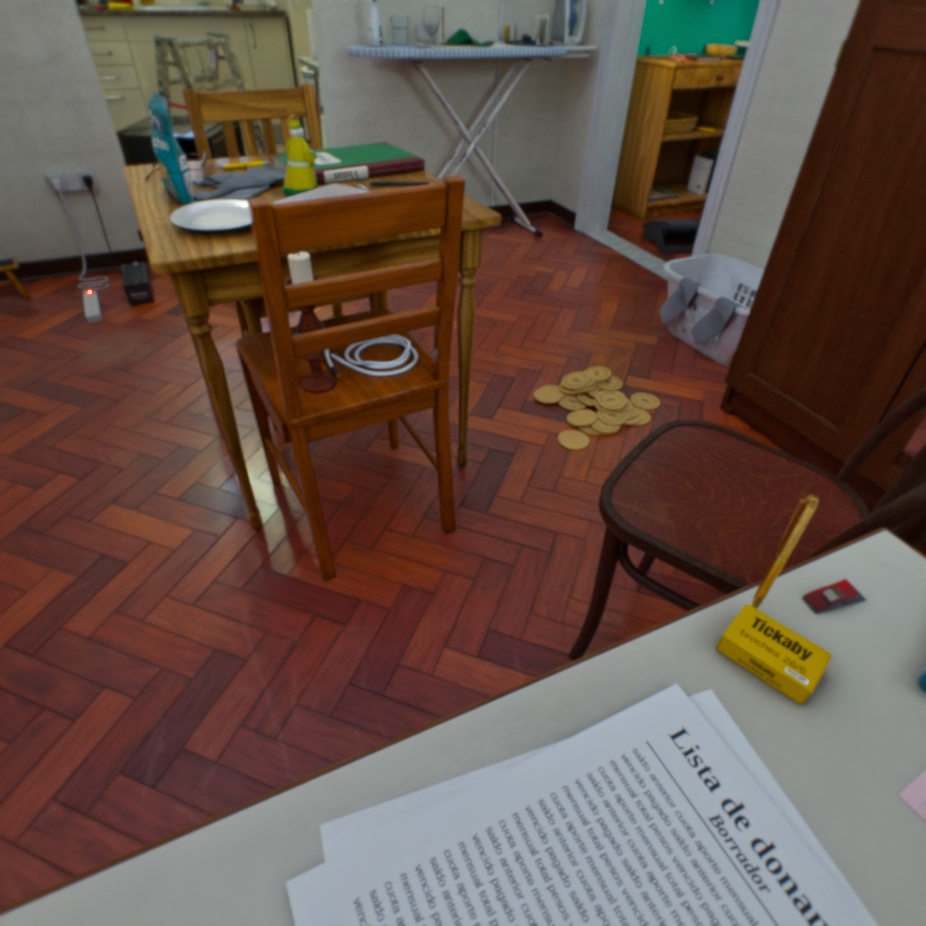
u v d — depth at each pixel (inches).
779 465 44.26
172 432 74.94
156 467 69.74
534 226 138.44
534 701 17.59
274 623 53.76
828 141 59.05
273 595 56.13
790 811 15.43
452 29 114.31
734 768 16.09
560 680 18.13
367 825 14.92
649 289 112.58
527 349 93.63
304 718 47.09
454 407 80.81
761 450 45.58
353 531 62.72
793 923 13.54
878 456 62.67
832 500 41.46
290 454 72.21
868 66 54.43
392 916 13.40
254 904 13.63
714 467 44.12
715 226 102.74
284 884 13.94
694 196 147.97
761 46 86.51
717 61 127.64
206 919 13.40
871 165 56.39
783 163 88.70
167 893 13.75
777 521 40.00
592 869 14.21
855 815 15.42
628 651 18.96
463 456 70.14
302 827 14.87
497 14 116.07
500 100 115.96
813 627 19.85
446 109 115.22
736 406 79.98
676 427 47.60
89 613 54.06
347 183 58.32
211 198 53.48
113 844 40.08
